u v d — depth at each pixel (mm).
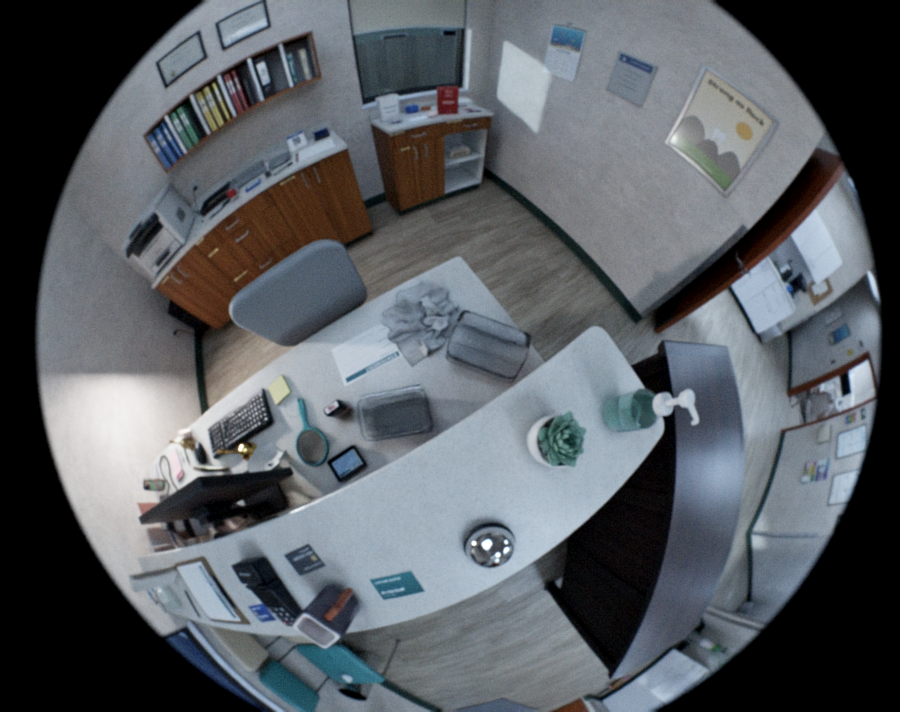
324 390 684
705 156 536
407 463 350
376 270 1746
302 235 1401
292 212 1204
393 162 1417
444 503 327
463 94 1397
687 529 357
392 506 321
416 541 298
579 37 514
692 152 591
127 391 444
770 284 1229
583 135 1121
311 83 762
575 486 338
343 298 814
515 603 882
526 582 955
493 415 385
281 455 545
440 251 1829
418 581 265
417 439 647
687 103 404
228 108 483
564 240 1926
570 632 700
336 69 762
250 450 551
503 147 1808
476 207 2056
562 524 311
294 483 561
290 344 828
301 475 575
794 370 1354
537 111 1251
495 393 705
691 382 546
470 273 862
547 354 1539
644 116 684
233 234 998
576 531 897
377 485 333
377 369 719
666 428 548
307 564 253
